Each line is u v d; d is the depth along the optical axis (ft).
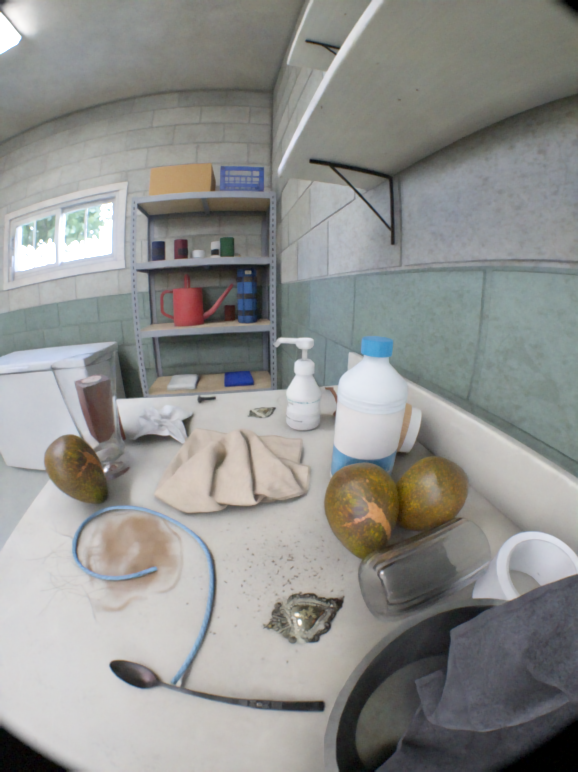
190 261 4.654
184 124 4.669
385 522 0.631
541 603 0.228
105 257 5.377
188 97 4.381
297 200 3.606
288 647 0.409
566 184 0.407
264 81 4.291
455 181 0.913
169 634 0.407
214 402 1.894
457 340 1.103
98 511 0.772
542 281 0.624
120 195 4.870
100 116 3.925
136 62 2.711
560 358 0.587
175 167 4.141
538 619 0.205
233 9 1.772
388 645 0.297
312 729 0.185
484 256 0.873
